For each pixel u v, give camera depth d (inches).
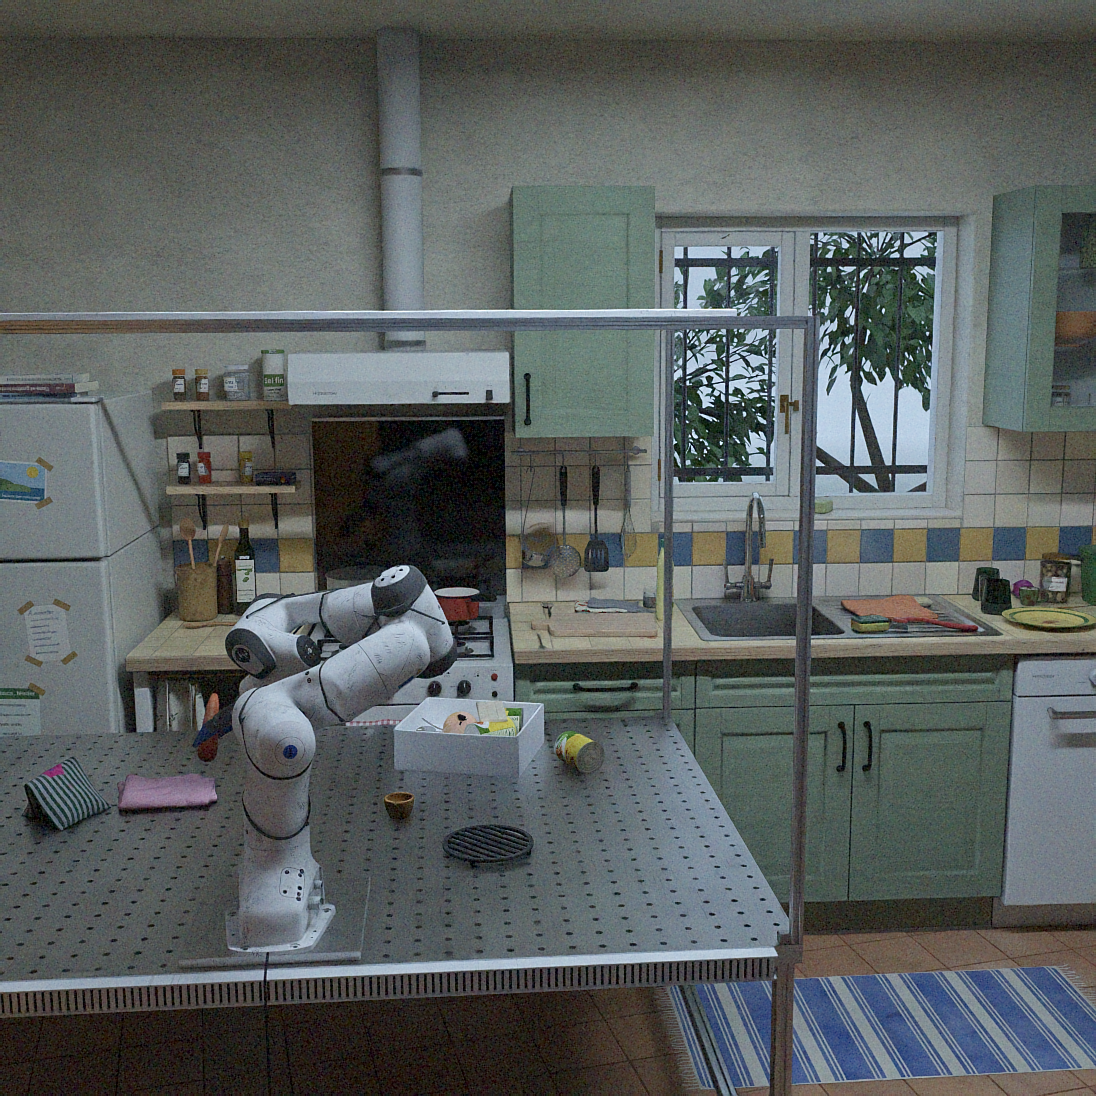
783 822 146.68
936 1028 131.29
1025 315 150.11
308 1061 126.39
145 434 152.75
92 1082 123.12
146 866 99.60
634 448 161.19
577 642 143.45
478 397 141.18
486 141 154.72
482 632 152.79
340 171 154.36
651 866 99.01
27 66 150.50
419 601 91.57
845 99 156.21
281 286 156.19
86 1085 122.64
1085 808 147.79
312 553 161.30
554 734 130.87
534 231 144.01
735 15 141.76
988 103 157.22
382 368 140.71
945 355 167.98
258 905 84.88
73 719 137.51
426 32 149.09
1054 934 151.52
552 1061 126.12
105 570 135.65
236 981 82.40
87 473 133.34
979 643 142.92
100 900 93.77
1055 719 145.80
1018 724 145.66
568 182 156.03
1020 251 151.21
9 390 139.61
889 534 164.99
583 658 140.71
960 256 164.64
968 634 145.23
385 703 140.73
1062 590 160.45
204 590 154.14
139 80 151.43
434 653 93.04
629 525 162.95
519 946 86.45
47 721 137.39
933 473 170.56
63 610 135.49
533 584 163.53
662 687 143.36
